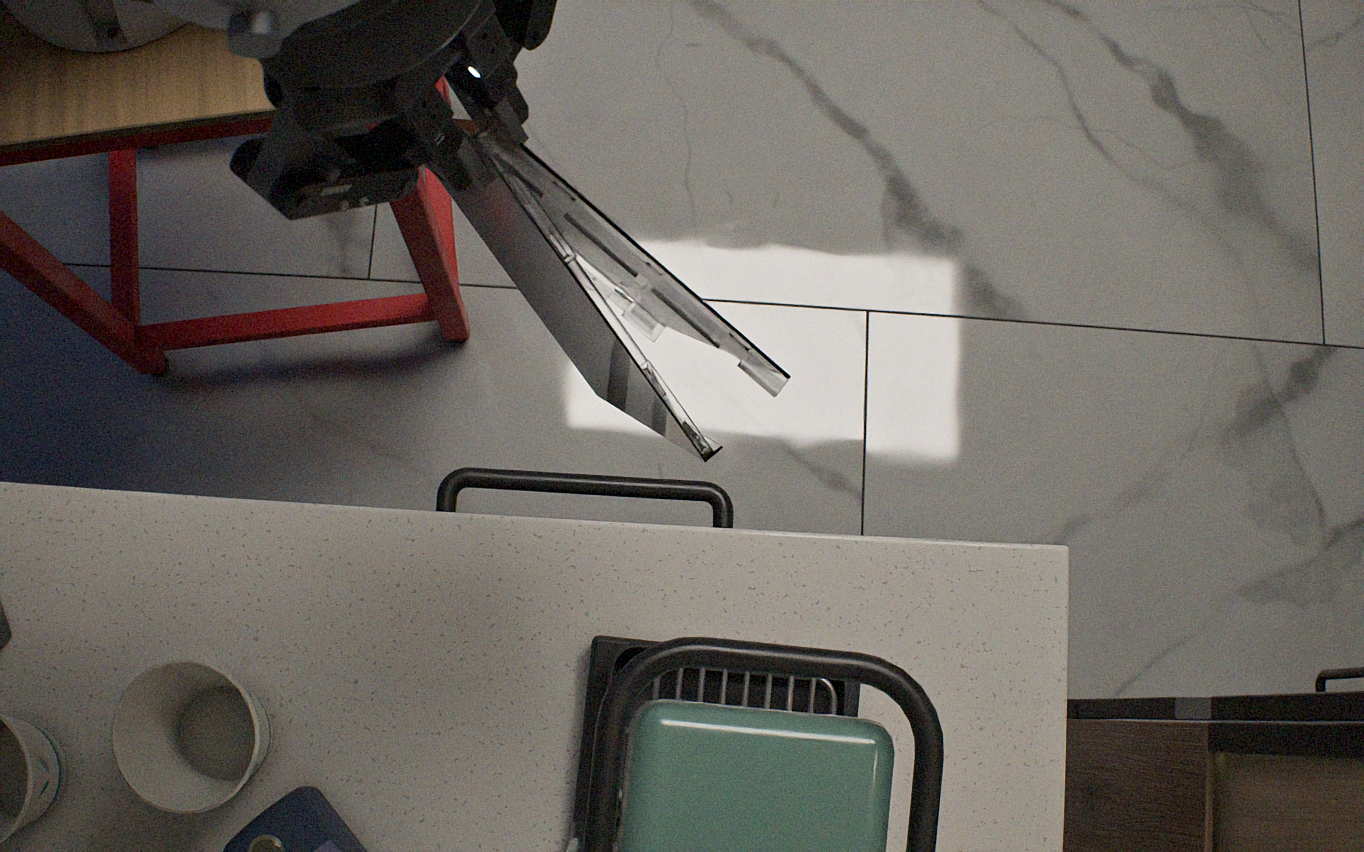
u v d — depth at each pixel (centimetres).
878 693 75.2
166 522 74.4
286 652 73.6
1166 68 182.1
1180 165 179.6
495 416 167.8
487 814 72.7
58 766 69.5
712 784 51.9
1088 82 180.9
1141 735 114.9
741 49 178.6
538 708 73.9
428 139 41.8
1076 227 177.0
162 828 71.4
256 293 168.7
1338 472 173.2
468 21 38.8
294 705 73.1
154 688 67.3
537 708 73.9
